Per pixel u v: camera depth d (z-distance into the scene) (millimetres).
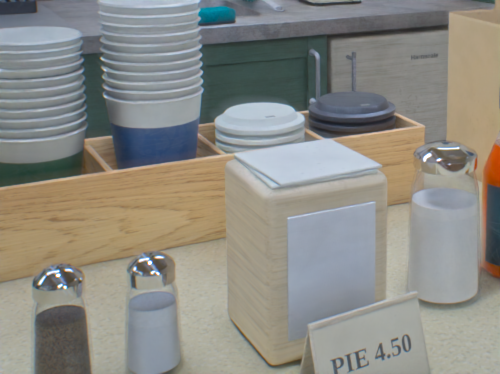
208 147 966
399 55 2544
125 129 898
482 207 845
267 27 2307
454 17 1119
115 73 884
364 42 2482
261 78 2353
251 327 713
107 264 869
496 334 744
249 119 956
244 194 700
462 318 769
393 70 2543
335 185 687
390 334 662
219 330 746
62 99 849
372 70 2510
